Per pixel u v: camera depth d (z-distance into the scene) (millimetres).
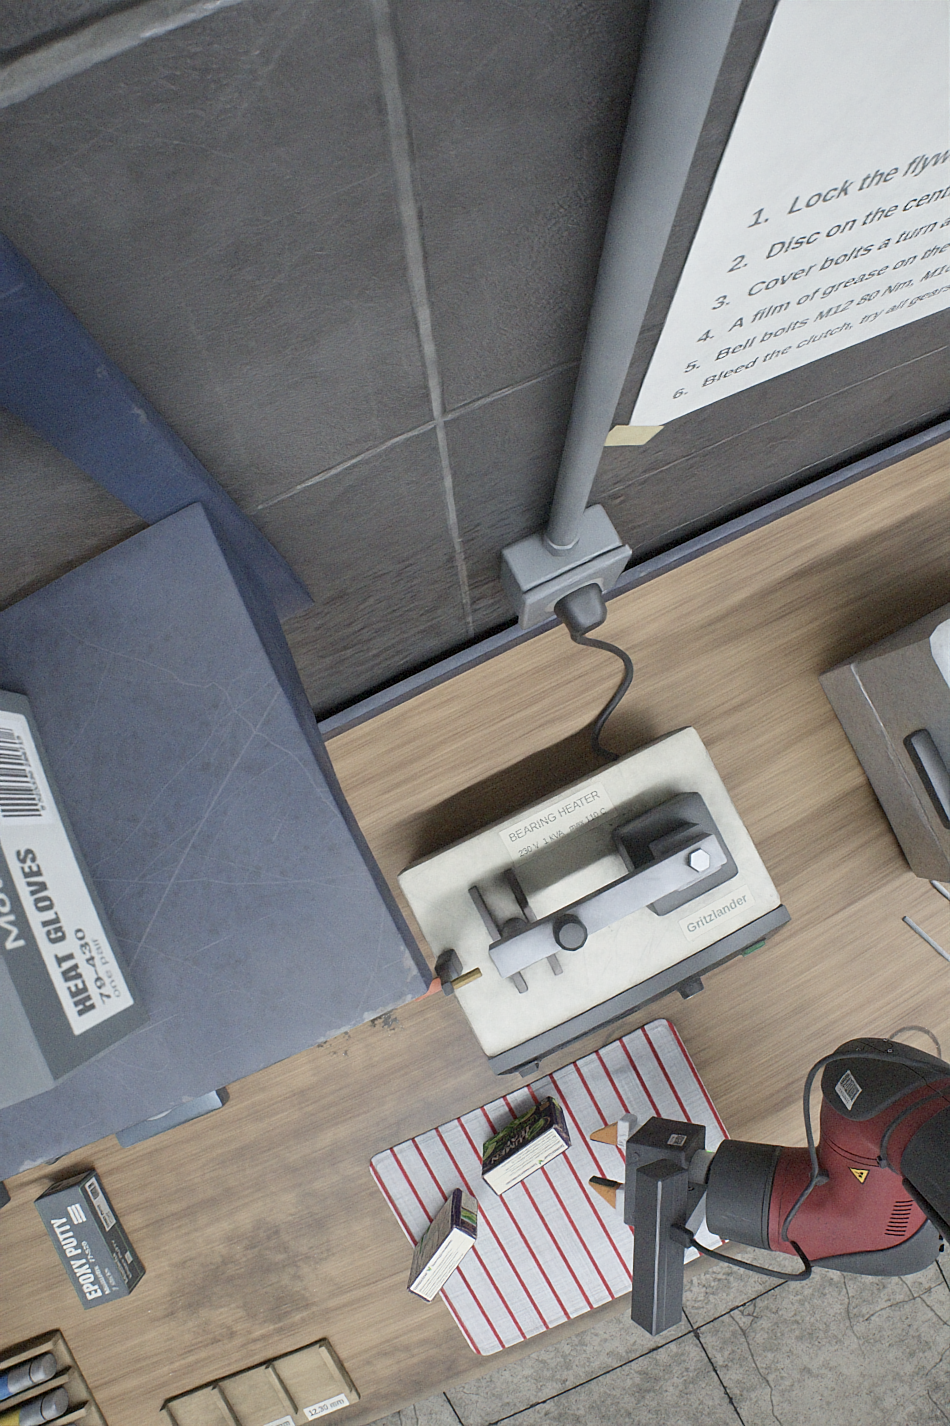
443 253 204
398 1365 681
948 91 216
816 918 730
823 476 790
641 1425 1473
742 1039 718
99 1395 677
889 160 243
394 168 165
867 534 774
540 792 747
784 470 677
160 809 230
